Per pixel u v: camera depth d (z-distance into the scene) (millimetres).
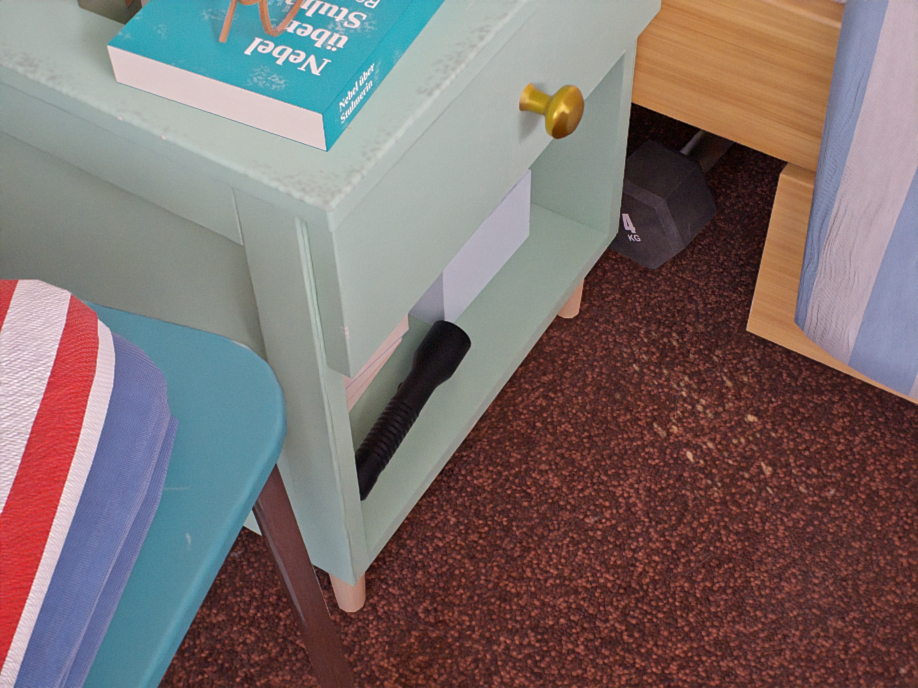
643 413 1187
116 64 723
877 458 1155
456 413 1059
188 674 1045
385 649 1055
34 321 588
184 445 626
